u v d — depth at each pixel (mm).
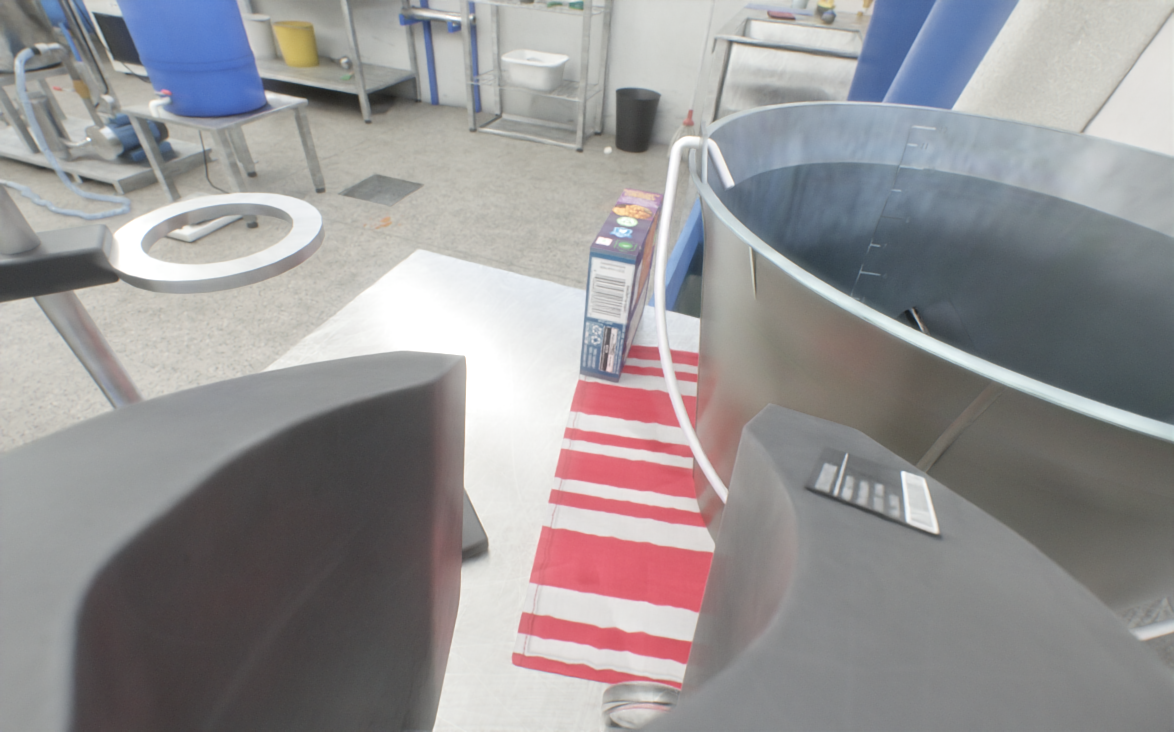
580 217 2546
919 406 169
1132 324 321
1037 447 153
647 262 485
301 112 2328
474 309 550
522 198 2670
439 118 3573
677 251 990
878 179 377
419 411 70
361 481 62
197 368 1585
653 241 497
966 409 157
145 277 195
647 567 342
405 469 70
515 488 384
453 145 3191
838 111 355
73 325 214
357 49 3131
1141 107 536
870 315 157
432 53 3598
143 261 203
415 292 567
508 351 502
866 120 360
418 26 3543
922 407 169
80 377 1526
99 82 2596
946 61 1001
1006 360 383
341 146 3058
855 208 387
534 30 3316
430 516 78
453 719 273
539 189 2771
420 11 3278
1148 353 313
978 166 360
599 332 445
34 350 1599
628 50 3205
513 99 3624
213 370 1583
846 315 167
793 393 214
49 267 194
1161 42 533
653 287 2103
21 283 192
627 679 291
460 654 296
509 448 412
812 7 2790
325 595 60
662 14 3035
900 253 400
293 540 52
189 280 196
